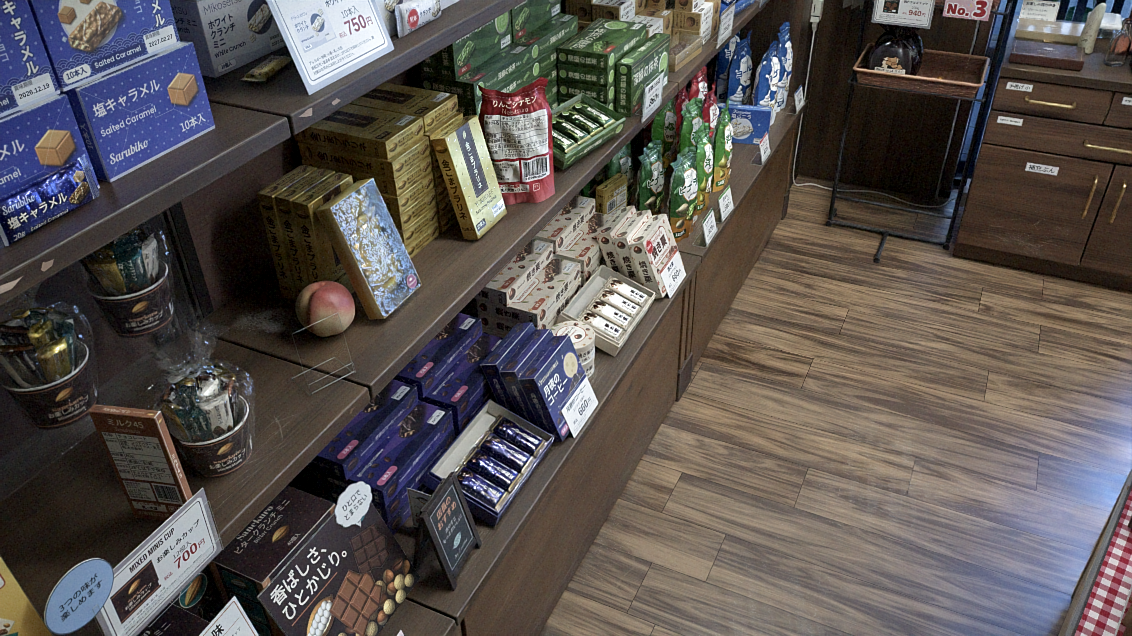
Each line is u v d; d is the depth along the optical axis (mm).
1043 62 2670
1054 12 2966
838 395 2548
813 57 3362
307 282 1334
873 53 2823
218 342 1287
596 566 2075
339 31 1091
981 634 1908
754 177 2657
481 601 1577
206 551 971
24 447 1130
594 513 2073
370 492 1433
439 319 1327
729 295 2849
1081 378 2587
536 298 1948
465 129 1456
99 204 835
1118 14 2927
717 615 1960
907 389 2563
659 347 2242
